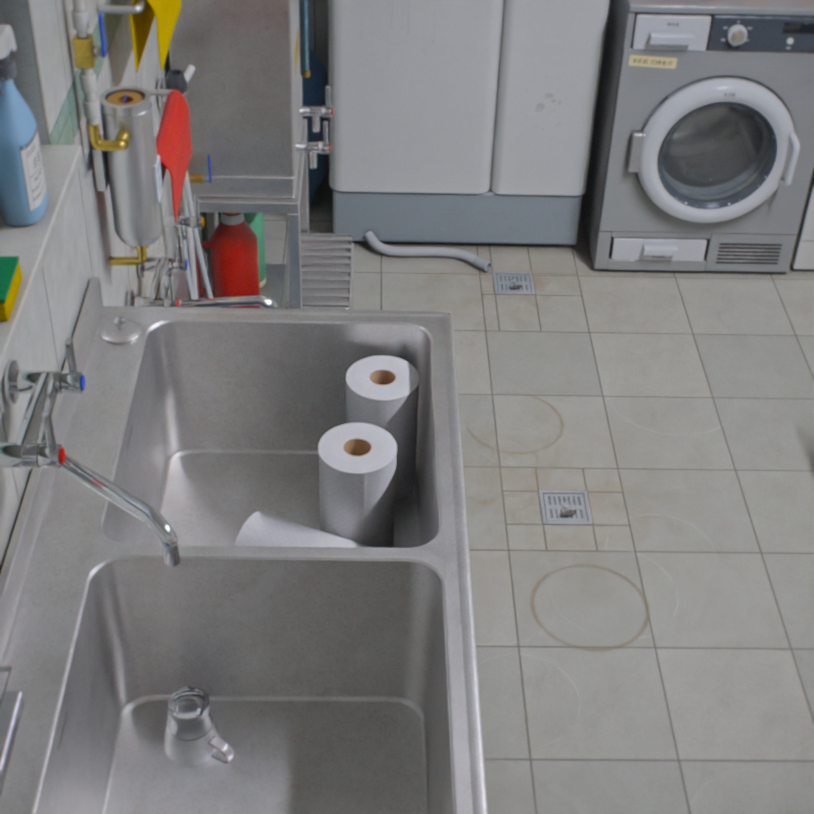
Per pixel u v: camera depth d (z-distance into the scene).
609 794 2.669
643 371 3.771
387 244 4.258
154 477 2.340
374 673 2.024
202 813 1.888
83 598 1.817
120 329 2.288
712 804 2.658
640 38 3.688
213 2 3.033
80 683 1.783
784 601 3.094
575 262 4.209
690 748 2.762
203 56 3.111
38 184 1.832
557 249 4.264
